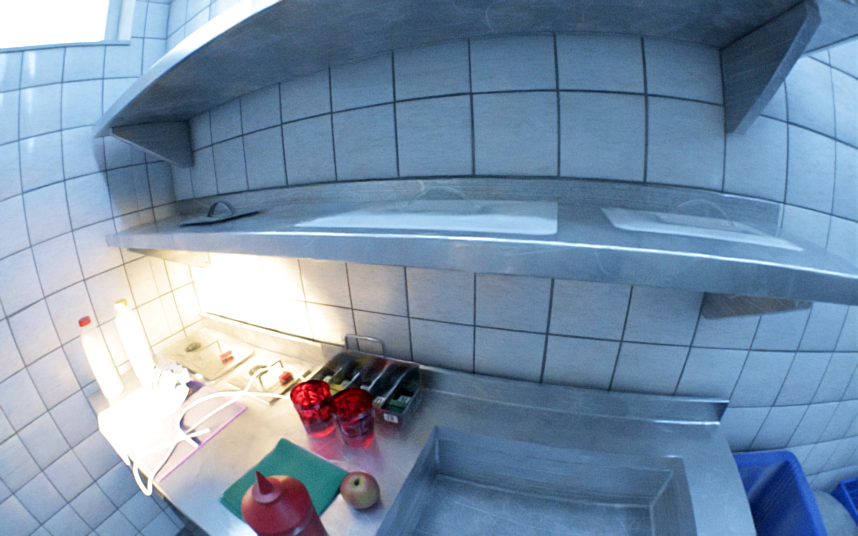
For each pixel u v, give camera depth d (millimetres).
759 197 395
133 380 732
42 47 328
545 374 666
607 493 548
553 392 633
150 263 885
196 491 441
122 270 785
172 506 805
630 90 434
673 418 550
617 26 370
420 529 558
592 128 482
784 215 377
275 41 414
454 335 714
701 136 410
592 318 590
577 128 491
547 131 511
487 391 691
